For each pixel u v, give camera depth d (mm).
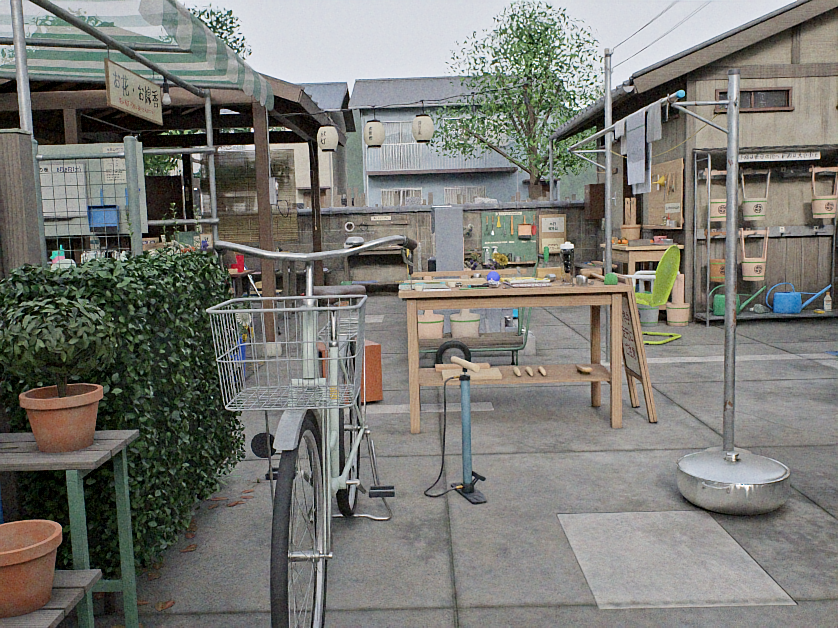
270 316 6882
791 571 2471
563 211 12290
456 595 2380
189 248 5050
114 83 4654
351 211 12263
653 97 9118
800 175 8018
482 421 4433
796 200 8096
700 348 6619
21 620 1522
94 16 4239
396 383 5558
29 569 1531
